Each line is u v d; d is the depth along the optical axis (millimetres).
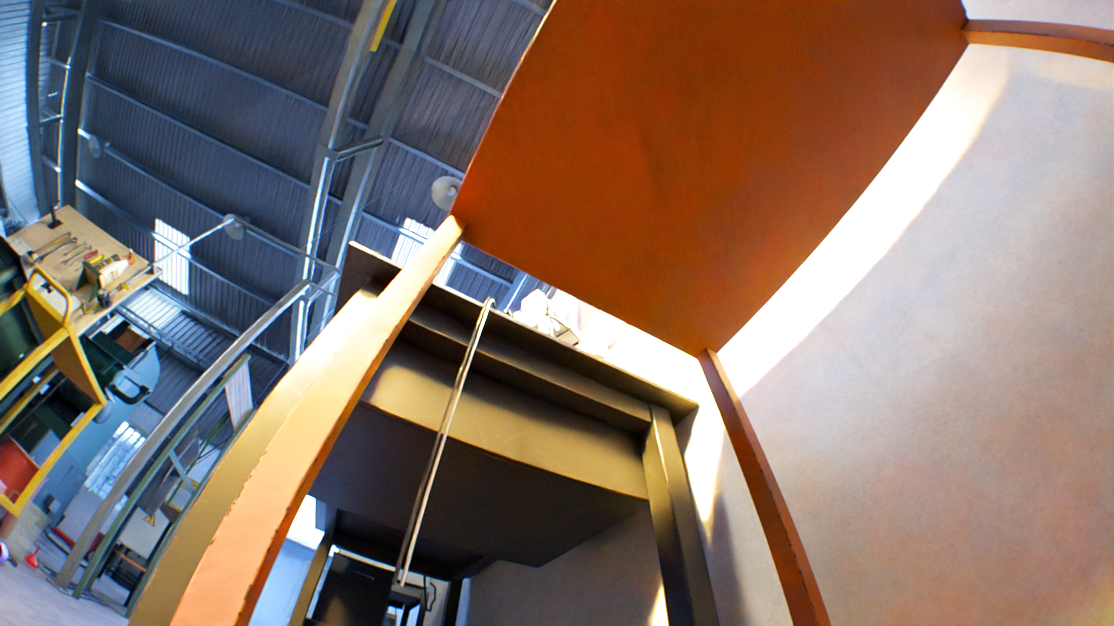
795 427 474
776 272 516
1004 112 283
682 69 369
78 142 3422
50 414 1468
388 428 458
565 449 551
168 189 4294
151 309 4702
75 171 3498
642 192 455
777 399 527
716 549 487
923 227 390
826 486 388
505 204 466
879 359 396
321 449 174
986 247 296
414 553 1207
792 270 513
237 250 4961
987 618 150
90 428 1841
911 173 429
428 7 3217
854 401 406
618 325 1176
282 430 167
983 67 315
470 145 4611
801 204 454
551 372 601
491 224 482
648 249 500
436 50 3980
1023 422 205
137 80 3329
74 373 779
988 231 296
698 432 655
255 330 2024
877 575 274
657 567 569
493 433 504
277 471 150
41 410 1404
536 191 456
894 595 245
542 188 454
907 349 363
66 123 2849
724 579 445
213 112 3919
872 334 419
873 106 369
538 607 817
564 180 448
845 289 489
